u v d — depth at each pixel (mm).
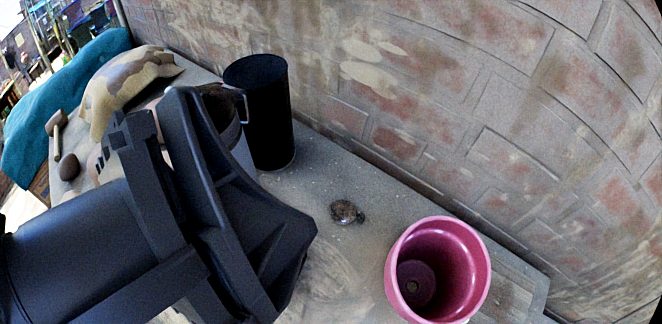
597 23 93
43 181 832
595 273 209
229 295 79
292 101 564
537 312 259
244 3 437
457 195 407
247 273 78
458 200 415
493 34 207
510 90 233
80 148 495
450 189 411
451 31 242
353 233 392
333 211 404
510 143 274
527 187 284
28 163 677
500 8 180
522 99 226
